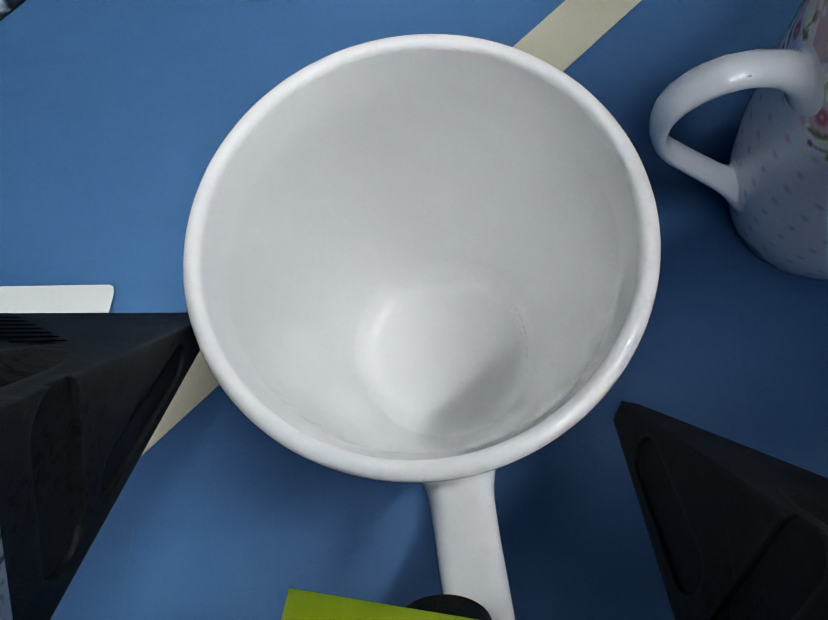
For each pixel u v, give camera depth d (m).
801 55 0.127
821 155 0.135
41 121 0.248
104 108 0.246
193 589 0.188
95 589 0.191
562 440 0.189
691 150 0.163
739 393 0.188
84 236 0.230
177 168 0.234
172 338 0.095
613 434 0.188
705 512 0.087
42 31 0.262
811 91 0.128
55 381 0.061
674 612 0.089
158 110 0.243
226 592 0.187
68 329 0.082
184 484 0.198
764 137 0.155
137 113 0.244
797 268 0.181
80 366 0.067
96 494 0.077
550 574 0.179
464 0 0.243
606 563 0.178
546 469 0.187
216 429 0.202
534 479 0.187
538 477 0.187
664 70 0.224
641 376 0.193
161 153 0.237
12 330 0.076
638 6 0.234
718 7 0.230
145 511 0.197
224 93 0.242
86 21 0.261
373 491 0.191
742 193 0.176
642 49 0.228
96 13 0.262
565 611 0.175
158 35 0.255
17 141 0.246
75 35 0.260
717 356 0.192
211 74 0.246
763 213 0.169
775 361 0.190
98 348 0.076
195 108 0.242
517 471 0.188
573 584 0.177
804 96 0.129
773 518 0.074
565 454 0.188
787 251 0.174
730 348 0.192
